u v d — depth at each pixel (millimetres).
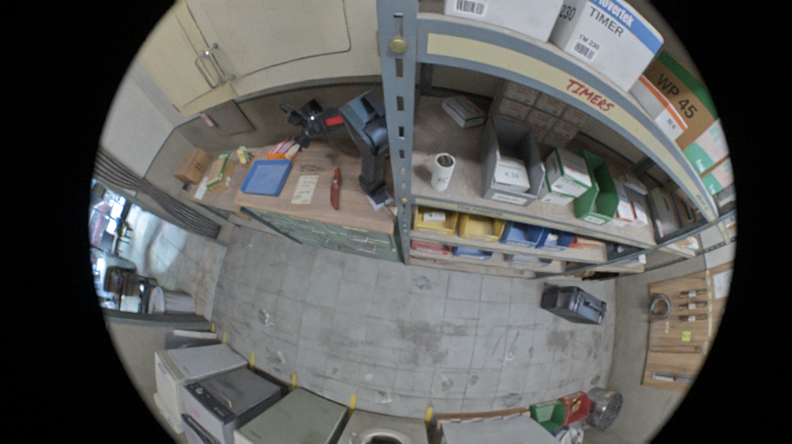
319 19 174
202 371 559
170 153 666
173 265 1321
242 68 230
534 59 117
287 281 1436
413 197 437
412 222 750
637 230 406
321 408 885
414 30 118
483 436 726
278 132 830
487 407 1051
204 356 713
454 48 131
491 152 382
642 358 675
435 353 1268
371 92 322
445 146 482
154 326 453
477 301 1435
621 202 376
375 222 693
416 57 147
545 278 1402
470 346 1287
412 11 100
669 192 410
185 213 923
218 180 725
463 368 1214
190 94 238
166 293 833
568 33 95
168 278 1232
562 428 772
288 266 1489
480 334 1324
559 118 406
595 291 1419
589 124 482
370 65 270
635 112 103
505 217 448
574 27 83
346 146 838
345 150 828
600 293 1405
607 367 1038
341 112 303
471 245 723
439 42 128
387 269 1522
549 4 73
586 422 691
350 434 660
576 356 1165
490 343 1291
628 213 362
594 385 979
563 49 113
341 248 1317
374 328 1335
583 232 433
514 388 1109
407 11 100
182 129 676
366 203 722
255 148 936
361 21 188
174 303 888
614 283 1436
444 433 794
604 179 392
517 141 453
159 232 1478
